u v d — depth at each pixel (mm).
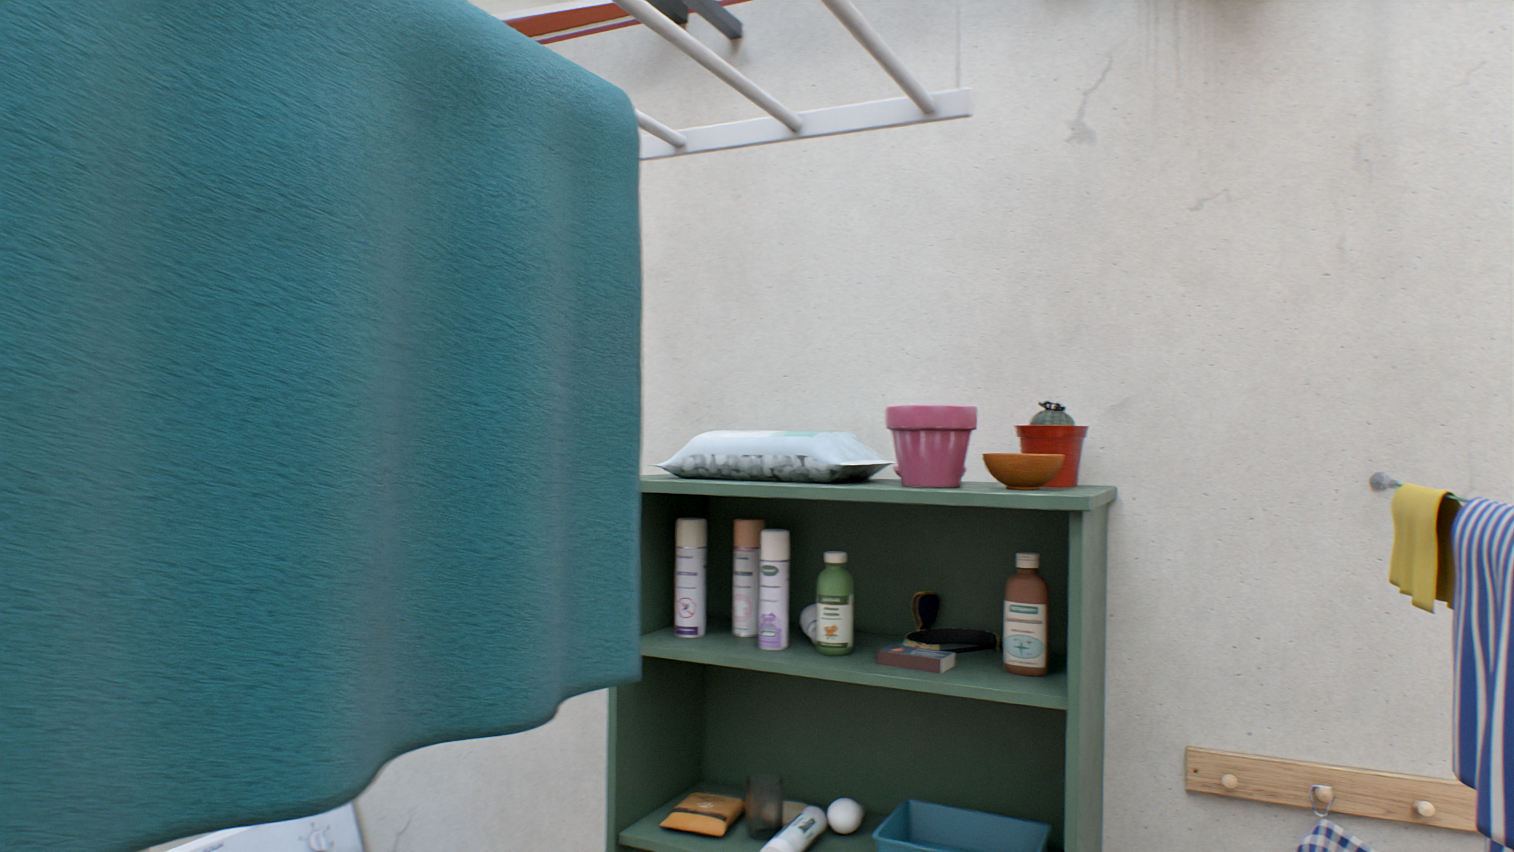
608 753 1695
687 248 2016
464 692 775
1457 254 1424
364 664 656
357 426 645
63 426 496
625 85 2094
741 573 1770
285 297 610
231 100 589
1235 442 1554
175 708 567
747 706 1926
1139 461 1618
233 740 589
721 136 1103
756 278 1944
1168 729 1590
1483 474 1404
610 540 964
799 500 1884
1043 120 1698
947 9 1779
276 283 607
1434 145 1438
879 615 1808
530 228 825
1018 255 1714
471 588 782
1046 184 1694
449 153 769
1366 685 1466
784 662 1564
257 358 599
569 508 917
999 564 1711
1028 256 1706
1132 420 1625
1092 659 1468
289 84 615
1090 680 1449
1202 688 1568
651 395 2049
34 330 480
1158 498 1604
